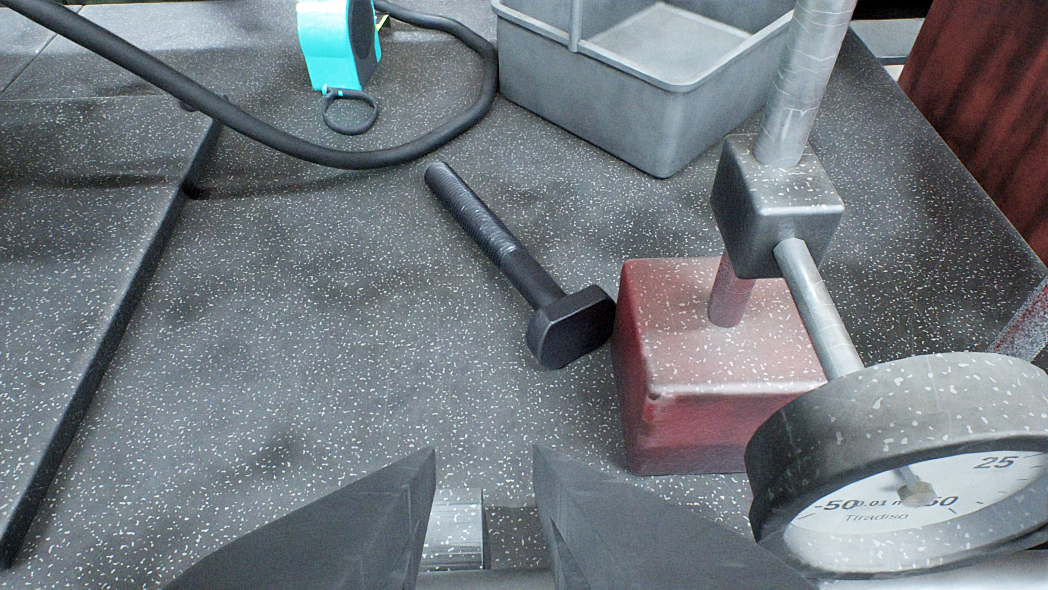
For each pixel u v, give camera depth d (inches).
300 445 9.86
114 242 12.32
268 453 9.78
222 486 9.44
